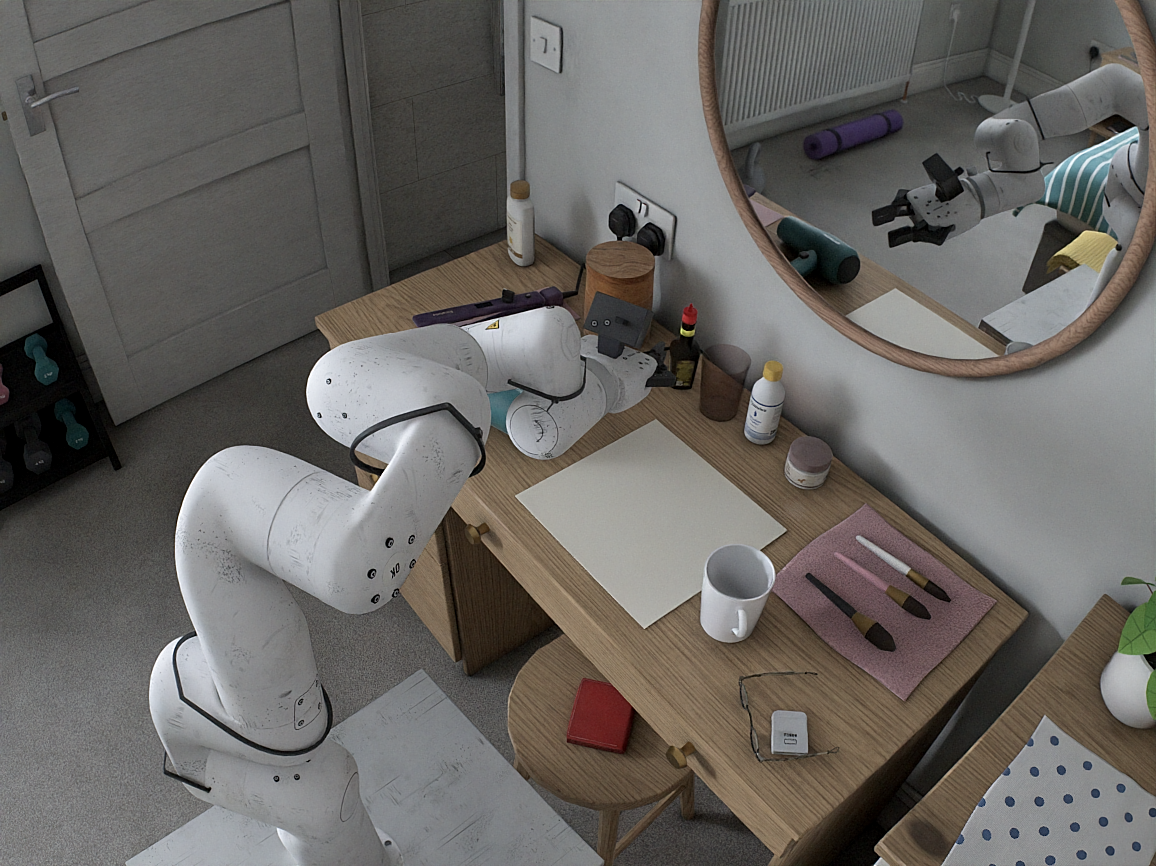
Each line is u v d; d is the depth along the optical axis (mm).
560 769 1293
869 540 1217
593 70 1429
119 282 2188
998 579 1190
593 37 1389
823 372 1316
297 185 2408
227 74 2065
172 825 1604
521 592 1835
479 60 2696
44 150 1824
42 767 1656
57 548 2090
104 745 1715
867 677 1065
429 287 1617
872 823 1670
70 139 1869
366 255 2756
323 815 735
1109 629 969
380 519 589
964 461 1160
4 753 1666
